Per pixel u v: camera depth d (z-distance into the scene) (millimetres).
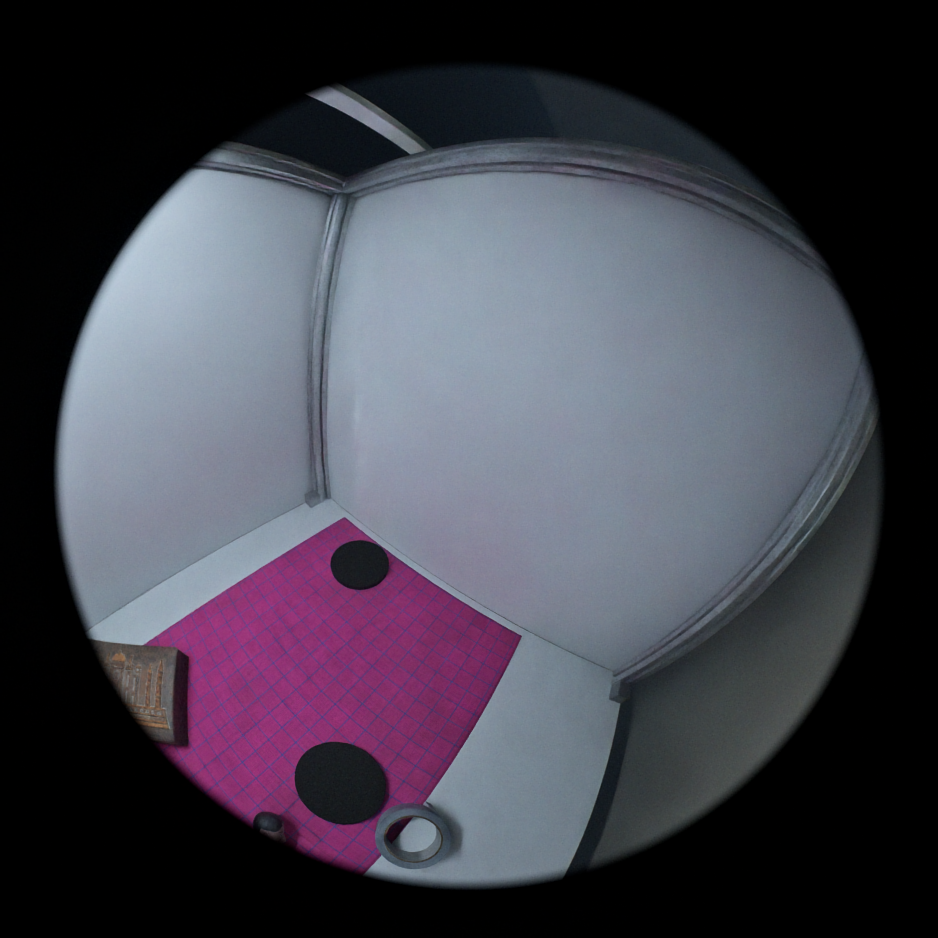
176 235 134
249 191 184
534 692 416
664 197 152
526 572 482
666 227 174
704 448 258
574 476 369
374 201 326
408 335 416
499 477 434
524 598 512
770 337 159
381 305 417
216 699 216
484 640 507
